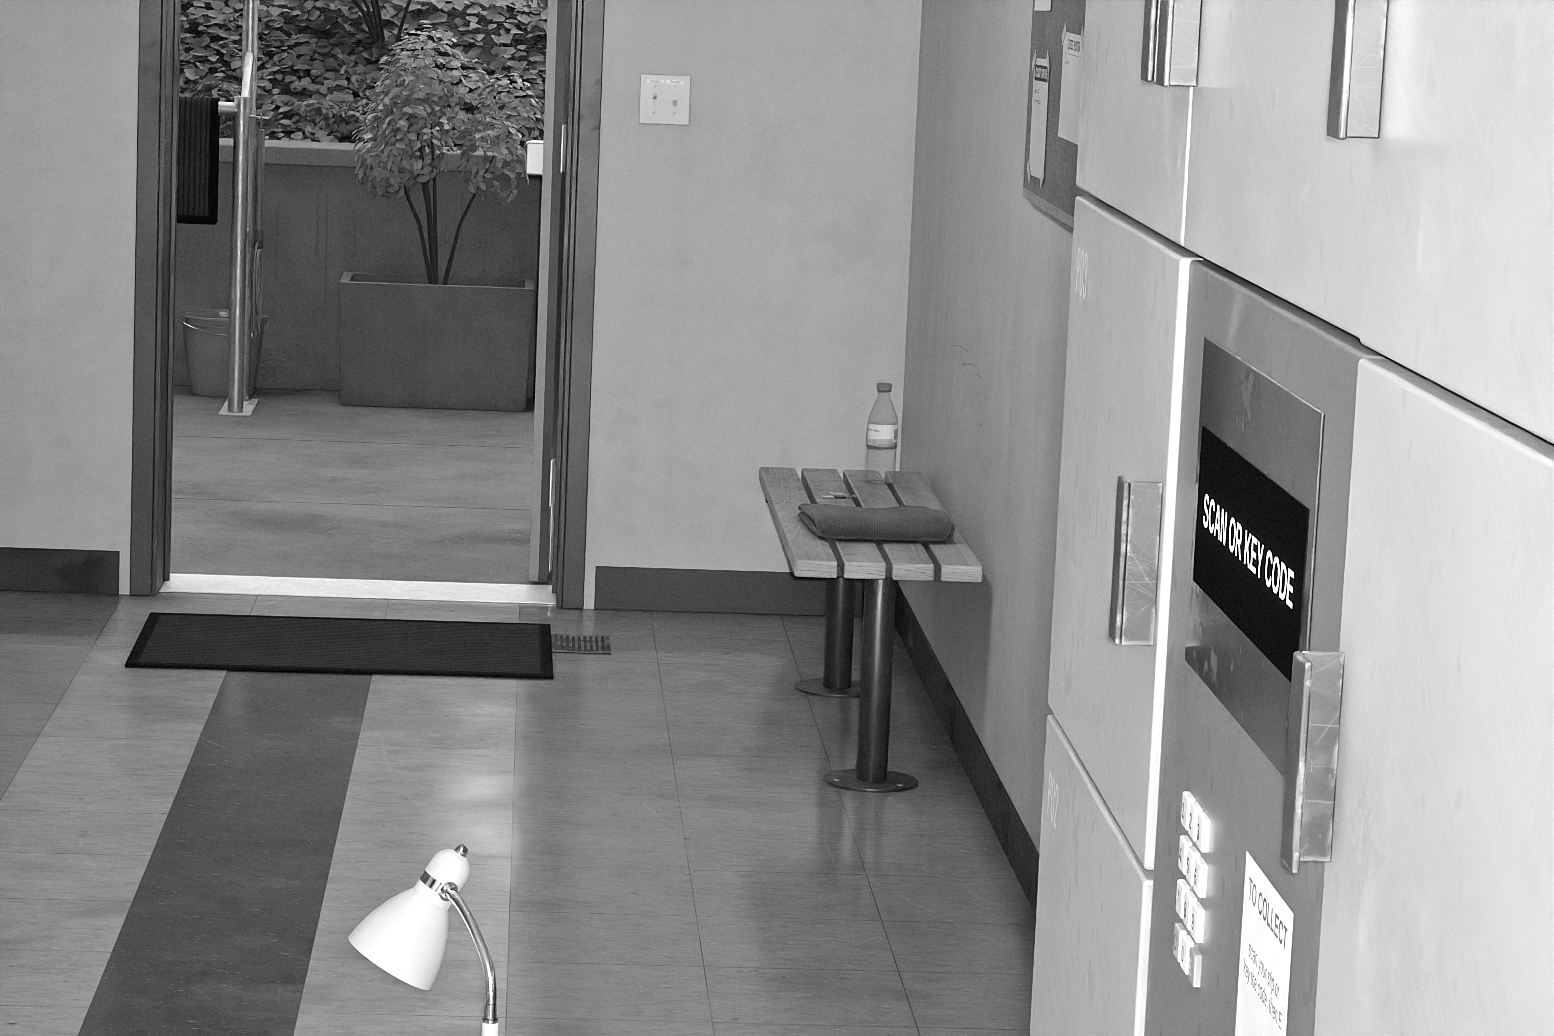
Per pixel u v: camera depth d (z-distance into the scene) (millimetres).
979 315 7546
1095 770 2582
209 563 9437
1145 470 2407
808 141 8918
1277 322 2017
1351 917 1776
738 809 7107
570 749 7548
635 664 8419
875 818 7083
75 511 8949
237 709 7783
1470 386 1590
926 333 8539
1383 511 1737
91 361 8897
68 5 8767
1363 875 1754
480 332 12413
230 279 12721
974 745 7364
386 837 6782
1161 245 2386
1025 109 6941
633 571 9047
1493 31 1571
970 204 7764
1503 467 1534
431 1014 5722
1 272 8852
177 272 12707
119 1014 5653
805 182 8933
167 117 8868
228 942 6064
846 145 8925
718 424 9009
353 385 12420
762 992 5913
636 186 8910
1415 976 1651
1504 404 1536
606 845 6793
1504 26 1554
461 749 7507
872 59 8898
